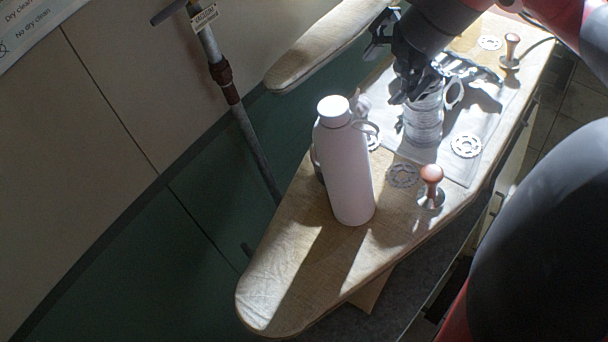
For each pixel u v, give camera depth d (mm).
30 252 653
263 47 929
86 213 734
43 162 619
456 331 218
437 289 1591
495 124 885
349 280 738
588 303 109
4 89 511
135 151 776
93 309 833
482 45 1054
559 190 126
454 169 836
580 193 115
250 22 864
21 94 539
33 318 697
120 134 731
